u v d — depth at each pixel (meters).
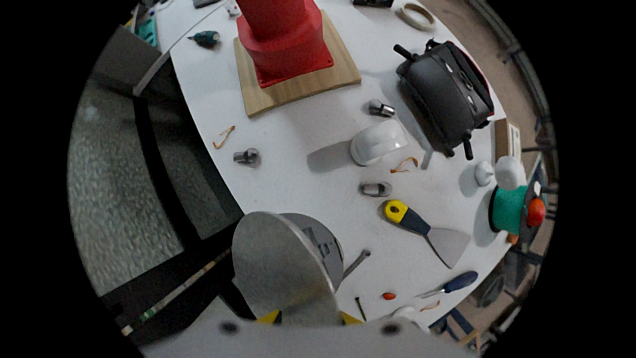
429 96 0.196
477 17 0.793
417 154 0.254
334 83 0.248
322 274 0.087
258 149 0.272
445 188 0.252
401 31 0.246
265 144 0.271
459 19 0.836
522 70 0.711
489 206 0.240
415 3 0.219
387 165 0.259
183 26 0.282
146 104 0.411
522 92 0.792
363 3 0.238
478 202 0.245
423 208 0.256
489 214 0.240
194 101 0.280
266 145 0.271
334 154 0.264
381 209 0.261
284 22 0.150
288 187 0.271
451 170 0.250
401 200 0.259
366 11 0.249
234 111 0.274
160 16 0.292
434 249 0.255
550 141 0.684
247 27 0.179
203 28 0.276
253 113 0.259
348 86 0.259
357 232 0.265
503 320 0.844
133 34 0.160
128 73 0.238
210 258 0.393
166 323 0.161
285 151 0.269
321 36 0.198
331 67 0.247
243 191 0.276
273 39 0.174
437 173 0.252
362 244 0.265
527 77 0.690
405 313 0.247
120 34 0.125
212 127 0.278
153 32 0.257
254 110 0.258
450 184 0.250
